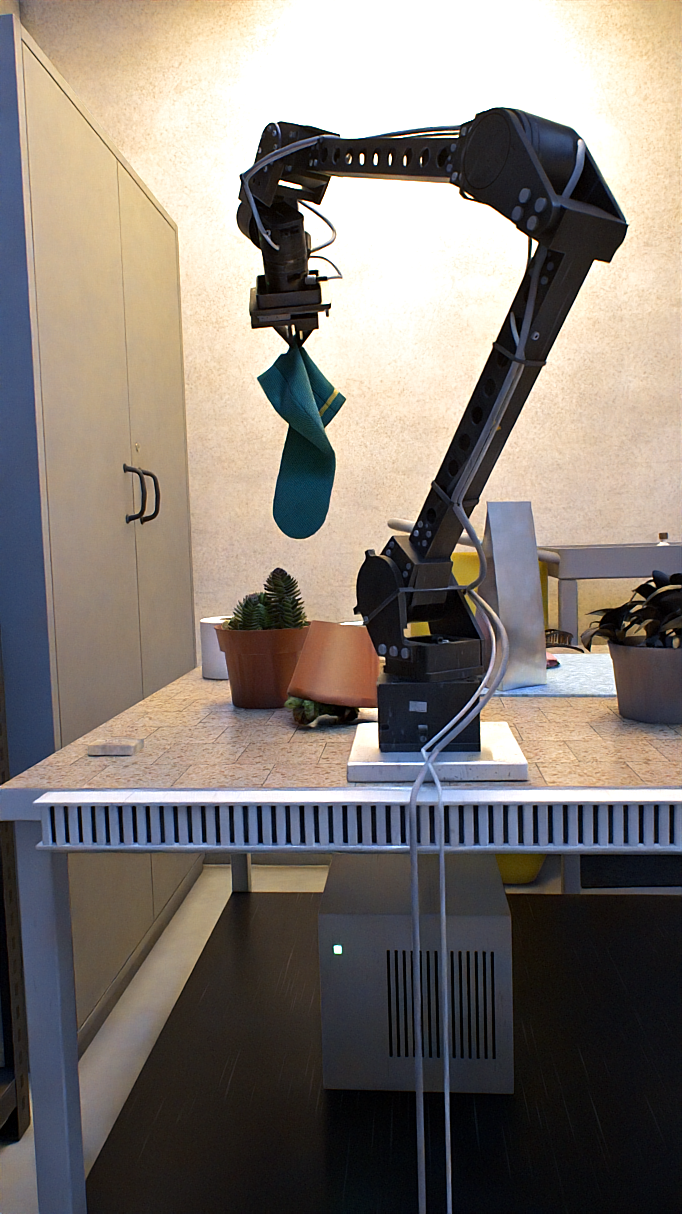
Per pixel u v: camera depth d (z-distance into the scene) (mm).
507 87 2150
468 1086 1033
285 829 710
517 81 2146
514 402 697
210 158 2236
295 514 1142
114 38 2236
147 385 1928
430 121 2175
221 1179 906
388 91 2179
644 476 2192
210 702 1141
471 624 809
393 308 2220
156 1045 1153
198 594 2332
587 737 883
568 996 1244
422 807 697
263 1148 951
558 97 2140
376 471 2258
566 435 2203
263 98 2211
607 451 2196
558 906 1545
